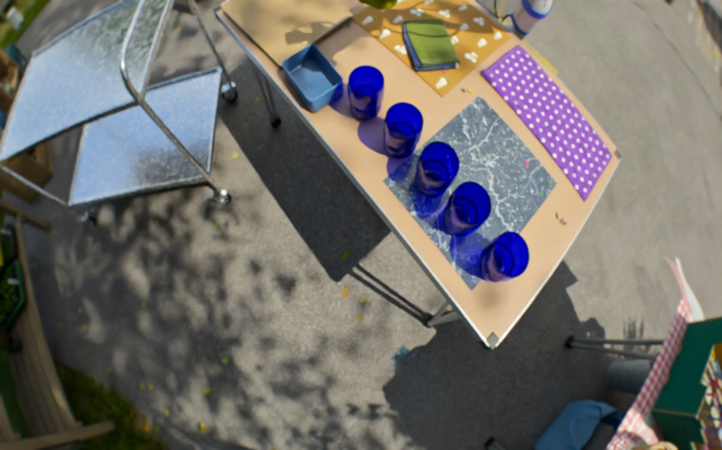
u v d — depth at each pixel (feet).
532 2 2.289
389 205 2.276
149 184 3.989
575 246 4.502
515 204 2.270
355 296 4.365
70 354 4.015
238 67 5.450
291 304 4.339
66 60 2.683
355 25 2.748
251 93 5.272
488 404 3.927
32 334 3.156
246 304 4.335
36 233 4.629
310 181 4.811
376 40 2.692
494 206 2.267
